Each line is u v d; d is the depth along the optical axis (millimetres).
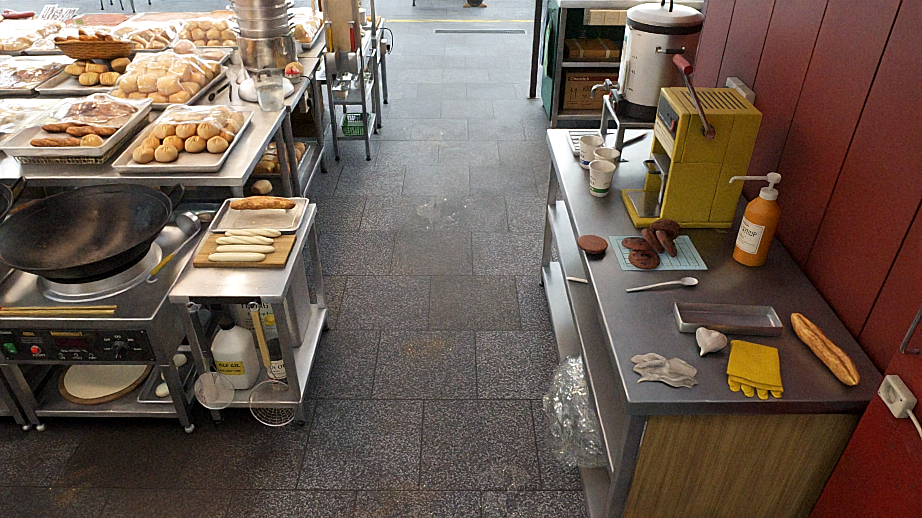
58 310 1947
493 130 4521
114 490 2044
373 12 4149
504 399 2386
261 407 2216
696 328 1532
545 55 4347
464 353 2595
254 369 2258
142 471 2107
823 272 1695
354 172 3961
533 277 3037
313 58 3595
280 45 3316
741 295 1668
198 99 3047
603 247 1814
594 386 1835
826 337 1529
